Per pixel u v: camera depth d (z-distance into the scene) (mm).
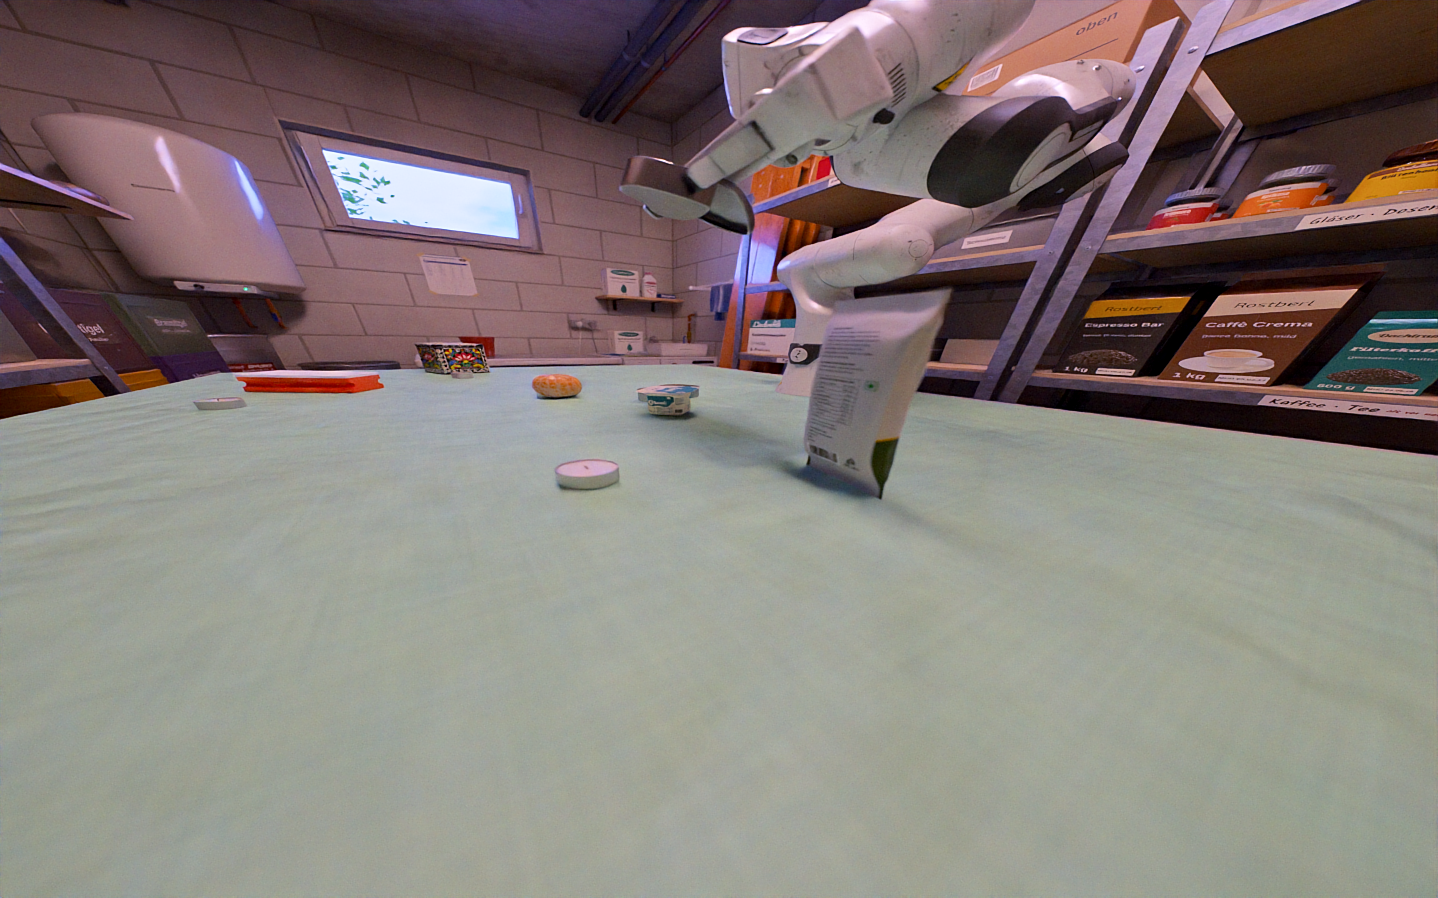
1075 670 121
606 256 2447
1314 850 78
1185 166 894
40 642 123
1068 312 1127
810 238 1613
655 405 480
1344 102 718
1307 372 846
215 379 744
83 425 387
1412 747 99
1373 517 235
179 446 326
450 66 1749
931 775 91
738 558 178
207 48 1450
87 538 183
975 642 131
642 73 1698
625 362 2266
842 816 82
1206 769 93
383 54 1645
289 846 76
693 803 84
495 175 1998
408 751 93
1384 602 156
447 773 89
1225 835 81
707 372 1095
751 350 1629
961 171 318
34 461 284
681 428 426
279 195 1707
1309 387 622
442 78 1756
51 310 667
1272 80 663
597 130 2110
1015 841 79
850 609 146
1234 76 655
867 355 209
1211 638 135
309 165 1714
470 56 1730
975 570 172
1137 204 967
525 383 777
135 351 1014
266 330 1902
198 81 1475
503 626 134
